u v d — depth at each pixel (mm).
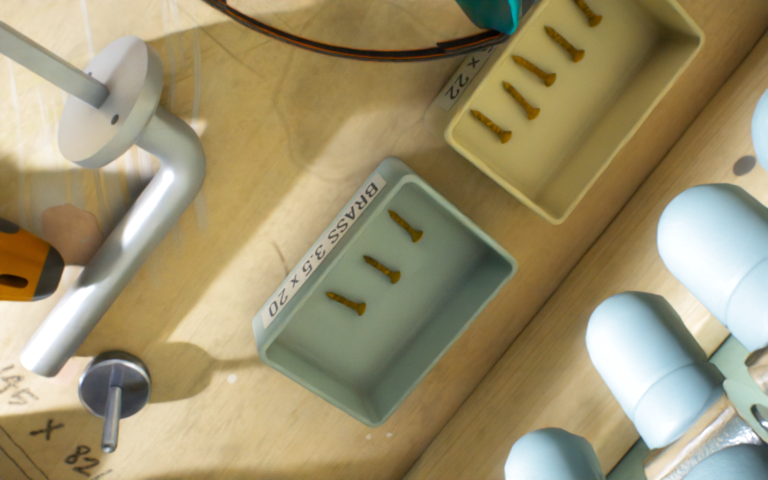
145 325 347
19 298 302
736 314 92
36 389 345
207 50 310
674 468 102
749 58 371
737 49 373
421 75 337
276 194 340
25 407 347
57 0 289
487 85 342
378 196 325
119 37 299
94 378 339
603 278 372
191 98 315
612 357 115
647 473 105
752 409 101
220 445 381
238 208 338
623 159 379
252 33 312
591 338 121
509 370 392
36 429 352
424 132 347
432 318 376
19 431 350
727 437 97
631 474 325
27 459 356
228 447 382
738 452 94
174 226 333
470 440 388
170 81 310
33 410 348
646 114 336
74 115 288
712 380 105
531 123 354
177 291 345
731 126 357
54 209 317
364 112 336
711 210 98
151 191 311
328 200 347
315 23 317
